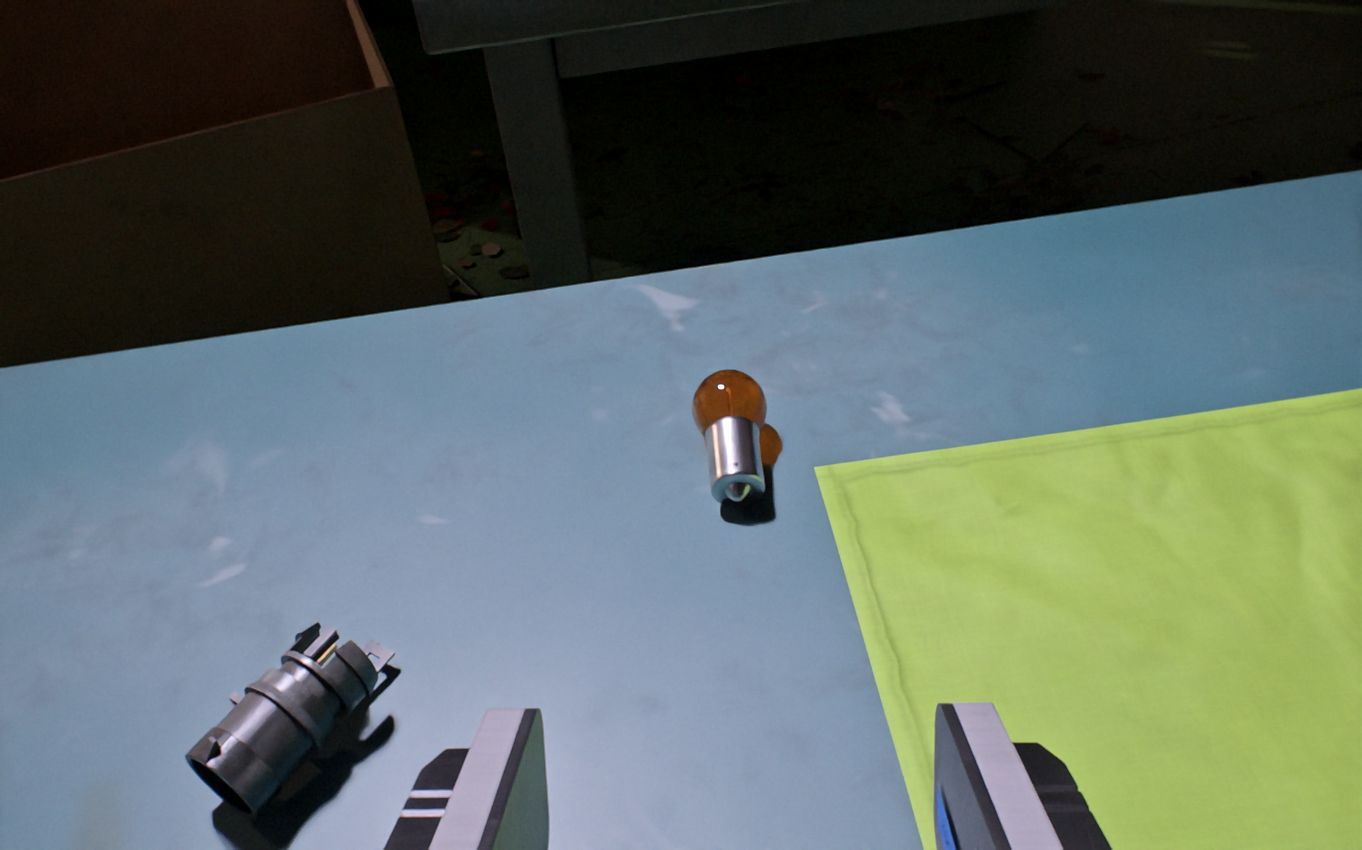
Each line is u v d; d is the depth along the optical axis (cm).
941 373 37.7
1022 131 207.9
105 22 152.6
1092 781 26.2
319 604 32.9
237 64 161.2
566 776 27.8
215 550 35.0
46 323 115.3
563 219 76.1
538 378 39.7
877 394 37.2
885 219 190.6
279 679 27.8
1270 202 43.2
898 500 33.5
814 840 25.9
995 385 37.0
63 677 31.8
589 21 65.2
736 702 28.9
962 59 232.5
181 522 36.1
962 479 33.9
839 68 235.2
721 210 198.1
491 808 12.9
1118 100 212.9
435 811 13.6
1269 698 27.4
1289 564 30.3
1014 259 42.1
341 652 28.3
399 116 115.5
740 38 70.6
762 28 70.4
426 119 237.1
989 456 34.5
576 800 27.3
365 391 40.2
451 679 30.4
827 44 244.5
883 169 202.9
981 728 14.2
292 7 159.4
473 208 207.4
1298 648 28.3
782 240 189.0
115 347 119.2
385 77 115.6
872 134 212.8
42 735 30.4
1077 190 190.8
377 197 119.5
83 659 32.2
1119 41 231.3
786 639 30.2
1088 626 29.5
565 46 69.8
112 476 38.1
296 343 42.8
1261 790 25.7
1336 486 32.2
